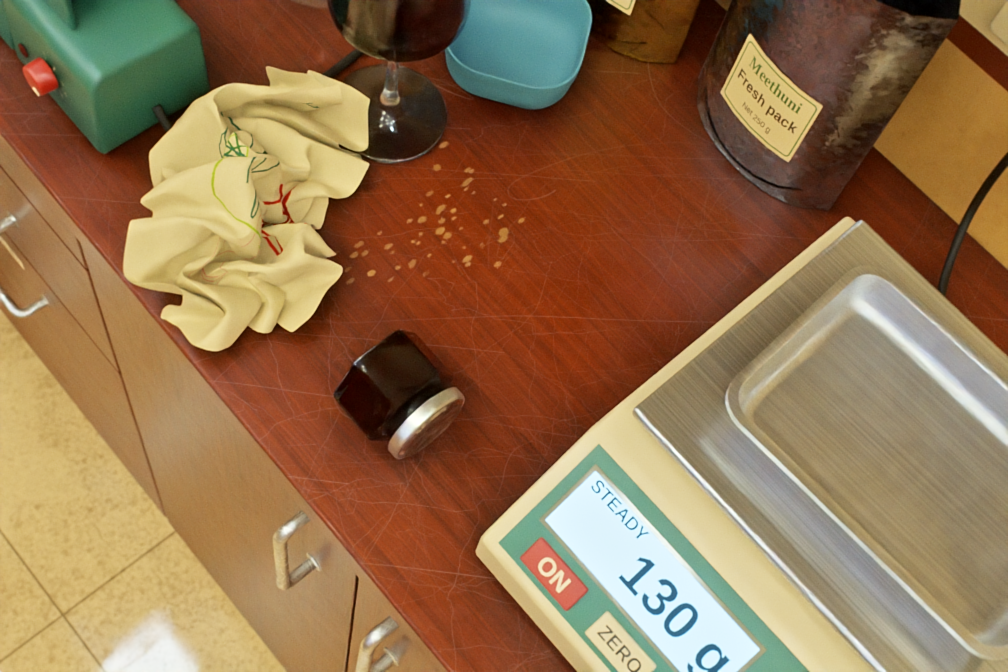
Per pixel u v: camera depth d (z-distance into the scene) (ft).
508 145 2.999
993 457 2.399
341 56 3.049
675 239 2.945
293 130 2.829
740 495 2.303
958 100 2.870
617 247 2.915
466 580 2.530
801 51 2.679
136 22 2.675
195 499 4.237
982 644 2.153
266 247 2.748
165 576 5.390
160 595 5.353
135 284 2.586
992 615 2.258
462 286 2.819
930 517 2.328
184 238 2.575
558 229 2.916
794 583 2.251
